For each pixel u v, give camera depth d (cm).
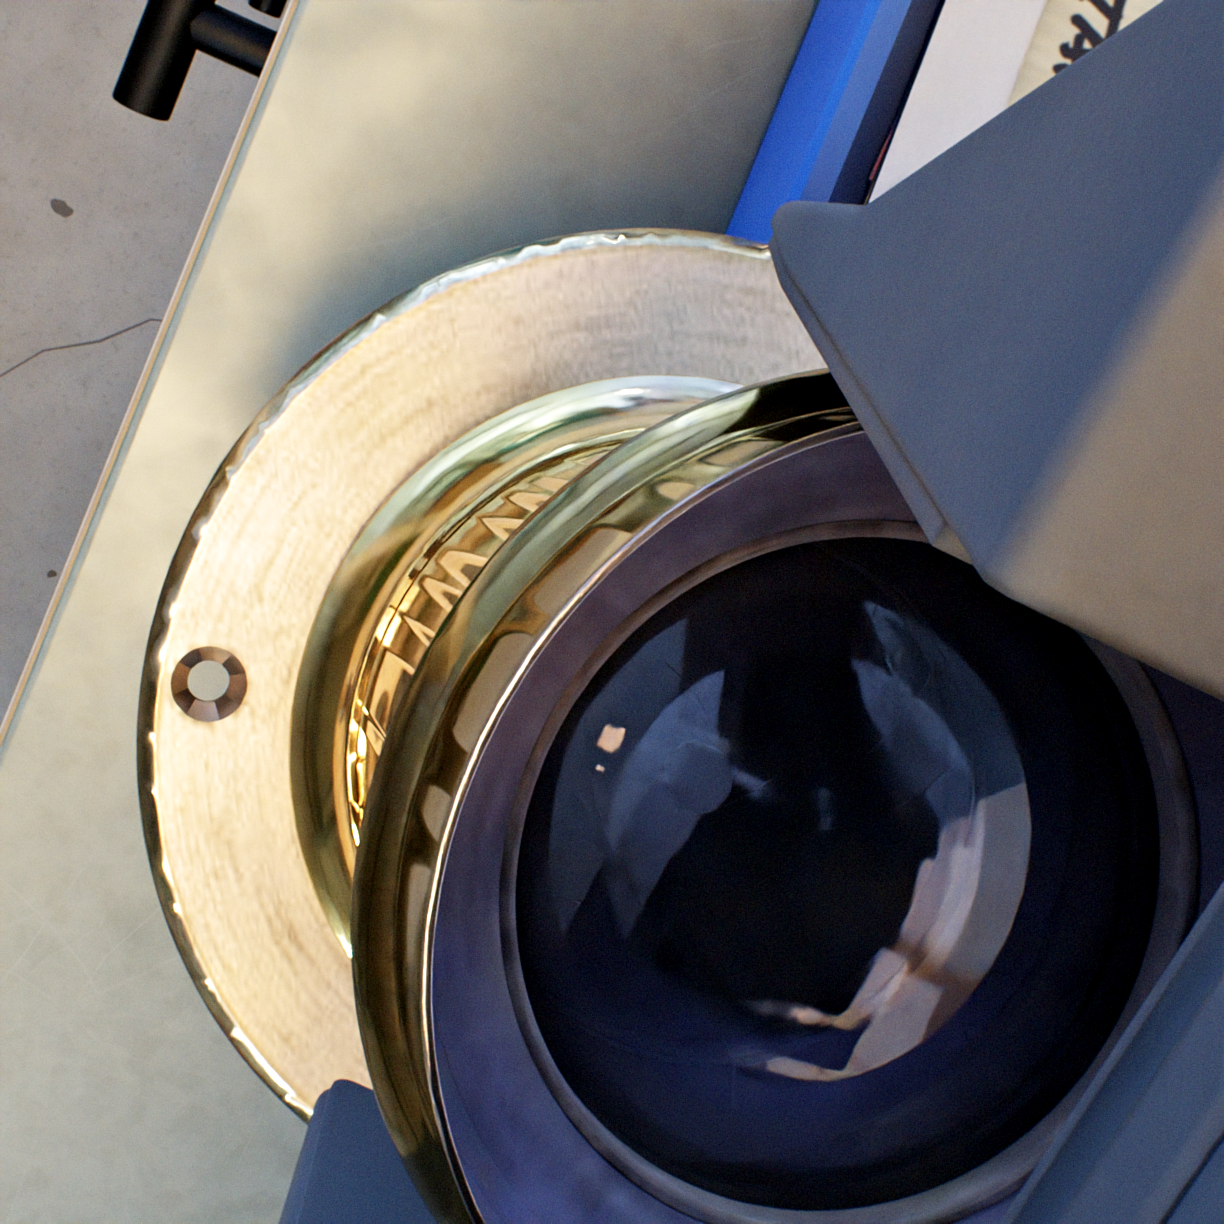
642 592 14.4
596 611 14.3
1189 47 6.7
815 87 22.6
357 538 19.9
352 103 24.4
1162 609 6.3
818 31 23.5
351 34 24.1
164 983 27.5
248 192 24.6
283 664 20.1
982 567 6.3
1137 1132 5.5
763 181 23.6
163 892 20.1
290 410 19.9
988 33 23.8
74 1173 28.2
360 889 13.6
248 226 24.7
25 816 26.7
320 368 19.9
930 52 23.8
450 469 19.9
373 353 20.0
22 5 109.8
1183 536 6.2
